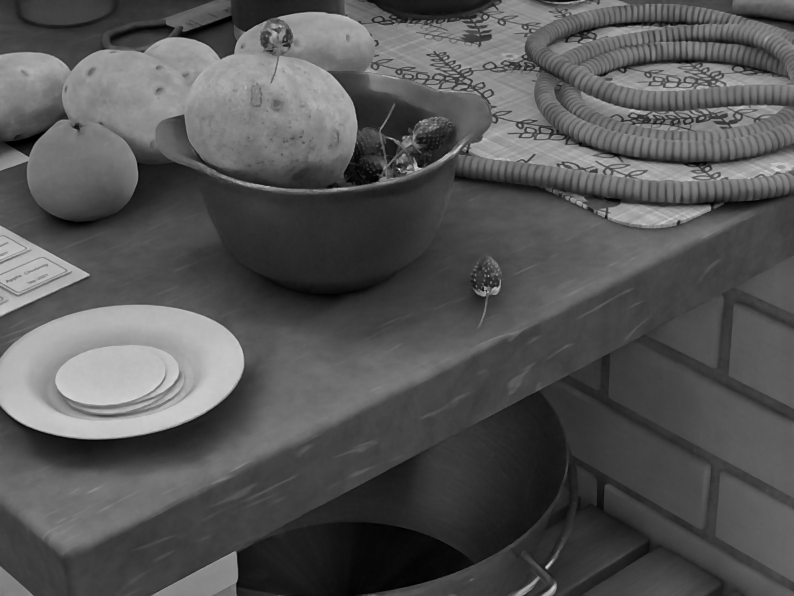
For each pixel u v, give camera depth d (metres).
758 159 1.045
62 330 0.873
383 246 0.893
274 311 0.912
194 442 0.813
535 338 0.904
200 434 0.818
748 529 1.373
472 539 1.428
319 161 0.894
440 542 1.451
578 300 0.918
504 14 1.250
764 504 1.350
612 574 1.439
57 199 0.980
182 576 0.797
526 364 0.907
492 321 0.898
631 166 1.041
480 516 1.418
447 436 0.886
